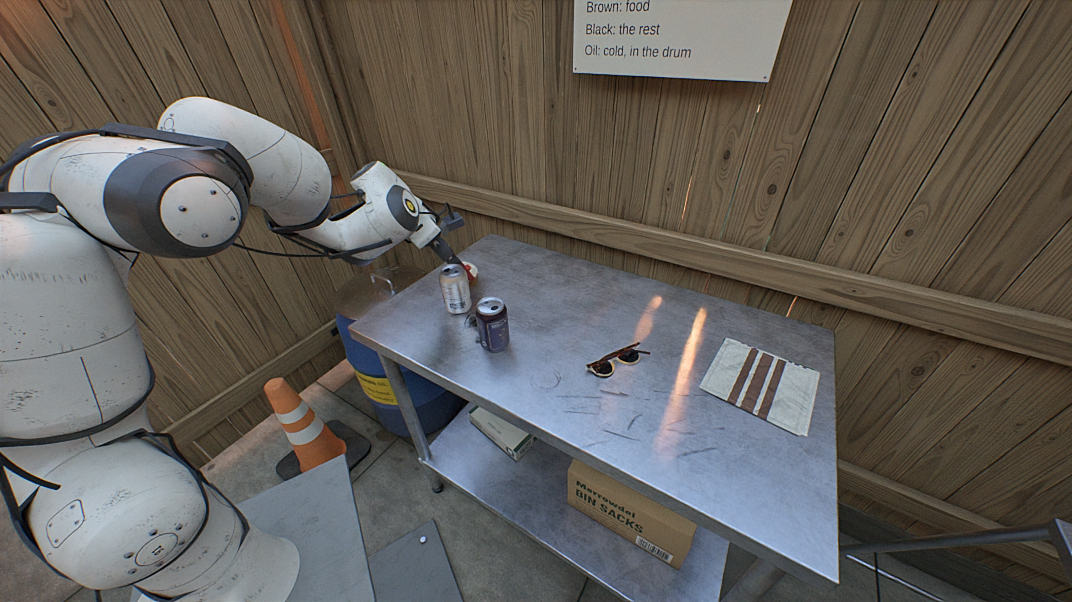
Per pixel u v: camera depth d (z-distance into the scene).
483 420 1.301
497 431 1.266
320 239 0.656
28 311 0.305
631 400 0.711
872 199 0.754
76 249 0.327
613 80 0.888
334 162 1.516
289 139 0.485
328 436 1.418
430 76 1.152
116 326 0.358
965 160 0.658
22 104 0.863
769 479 0.586
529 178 1.160
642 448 0.632
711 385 0.732
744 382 0.736
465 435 1.329
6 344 0.303
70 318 0.324
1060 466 0.828
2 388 0.312
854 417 1.019
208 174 0.356
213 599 0.516
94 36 0.924
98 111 0.962
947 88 0.626
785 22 0.656
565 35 0.891
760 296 0.978
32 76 0.864
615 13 0.780
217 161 0.377
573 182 1.089
